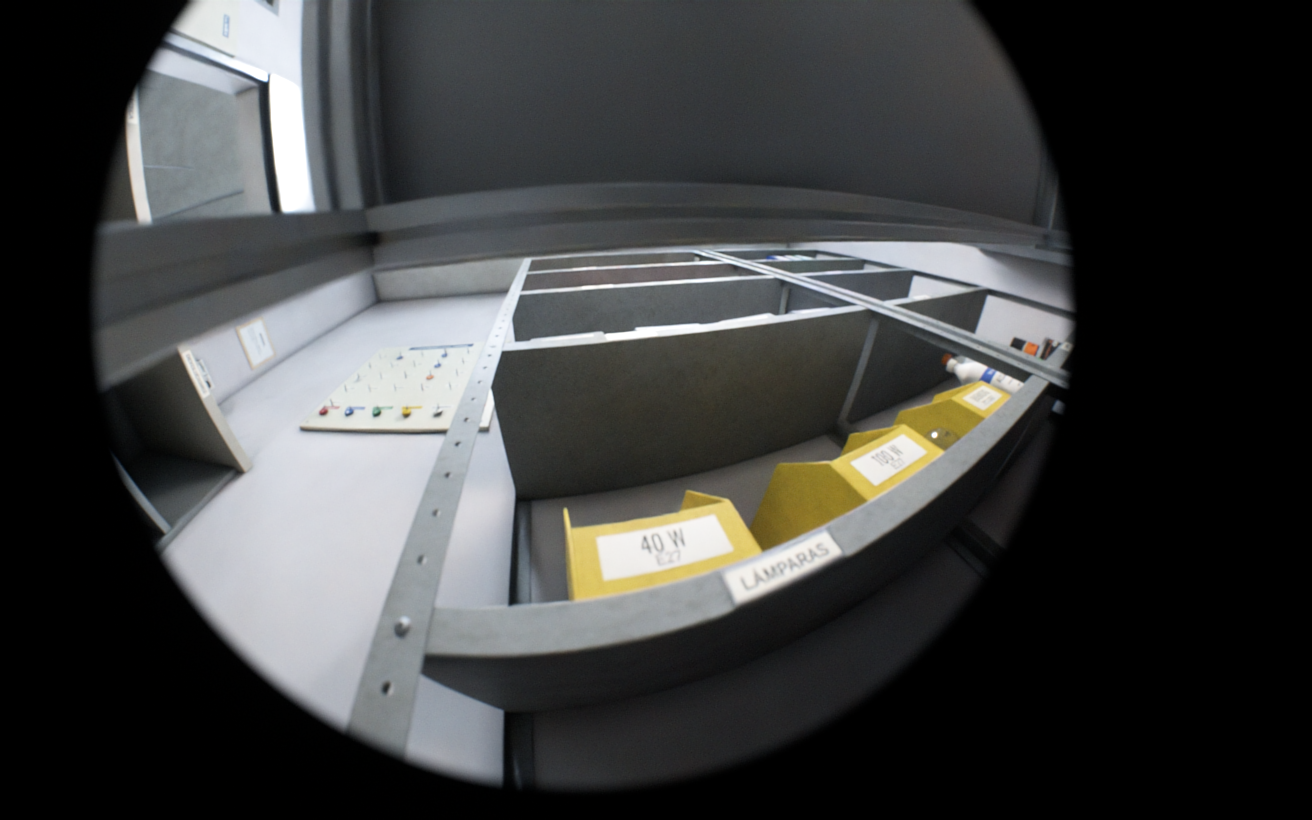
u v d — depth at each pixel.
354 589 0.359
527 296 0.822
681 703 0.224
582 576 0.162
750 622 0.135
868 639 0.228
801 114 0.224
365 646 0.272
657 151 0.223
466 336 1.564
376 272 0.223
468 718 0.206
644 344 0.506
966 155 0.262
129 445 0.407
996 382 0.337
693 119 0.218
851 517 0.152
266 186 1.141
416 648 0.098
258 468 0.576
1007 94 0.235
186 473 0.456
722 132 0.223
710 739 0.172
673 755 0.162
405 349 1.367
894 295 1.039
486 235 0.186
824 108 0.224
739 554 0.168
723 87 0.211
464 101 0.193
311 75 0.134
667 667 0.157
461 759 0.154
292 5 1.008
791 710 0.179
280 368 1.161
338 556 0.413
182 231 0.055
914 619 0.220
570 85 0.199
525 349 0.480
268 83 0.972
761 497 0.553
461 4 0.167
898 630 0.218
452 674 0.114
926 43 0.203
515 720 0.209
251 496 0.485
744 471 0.634
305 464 0.631
